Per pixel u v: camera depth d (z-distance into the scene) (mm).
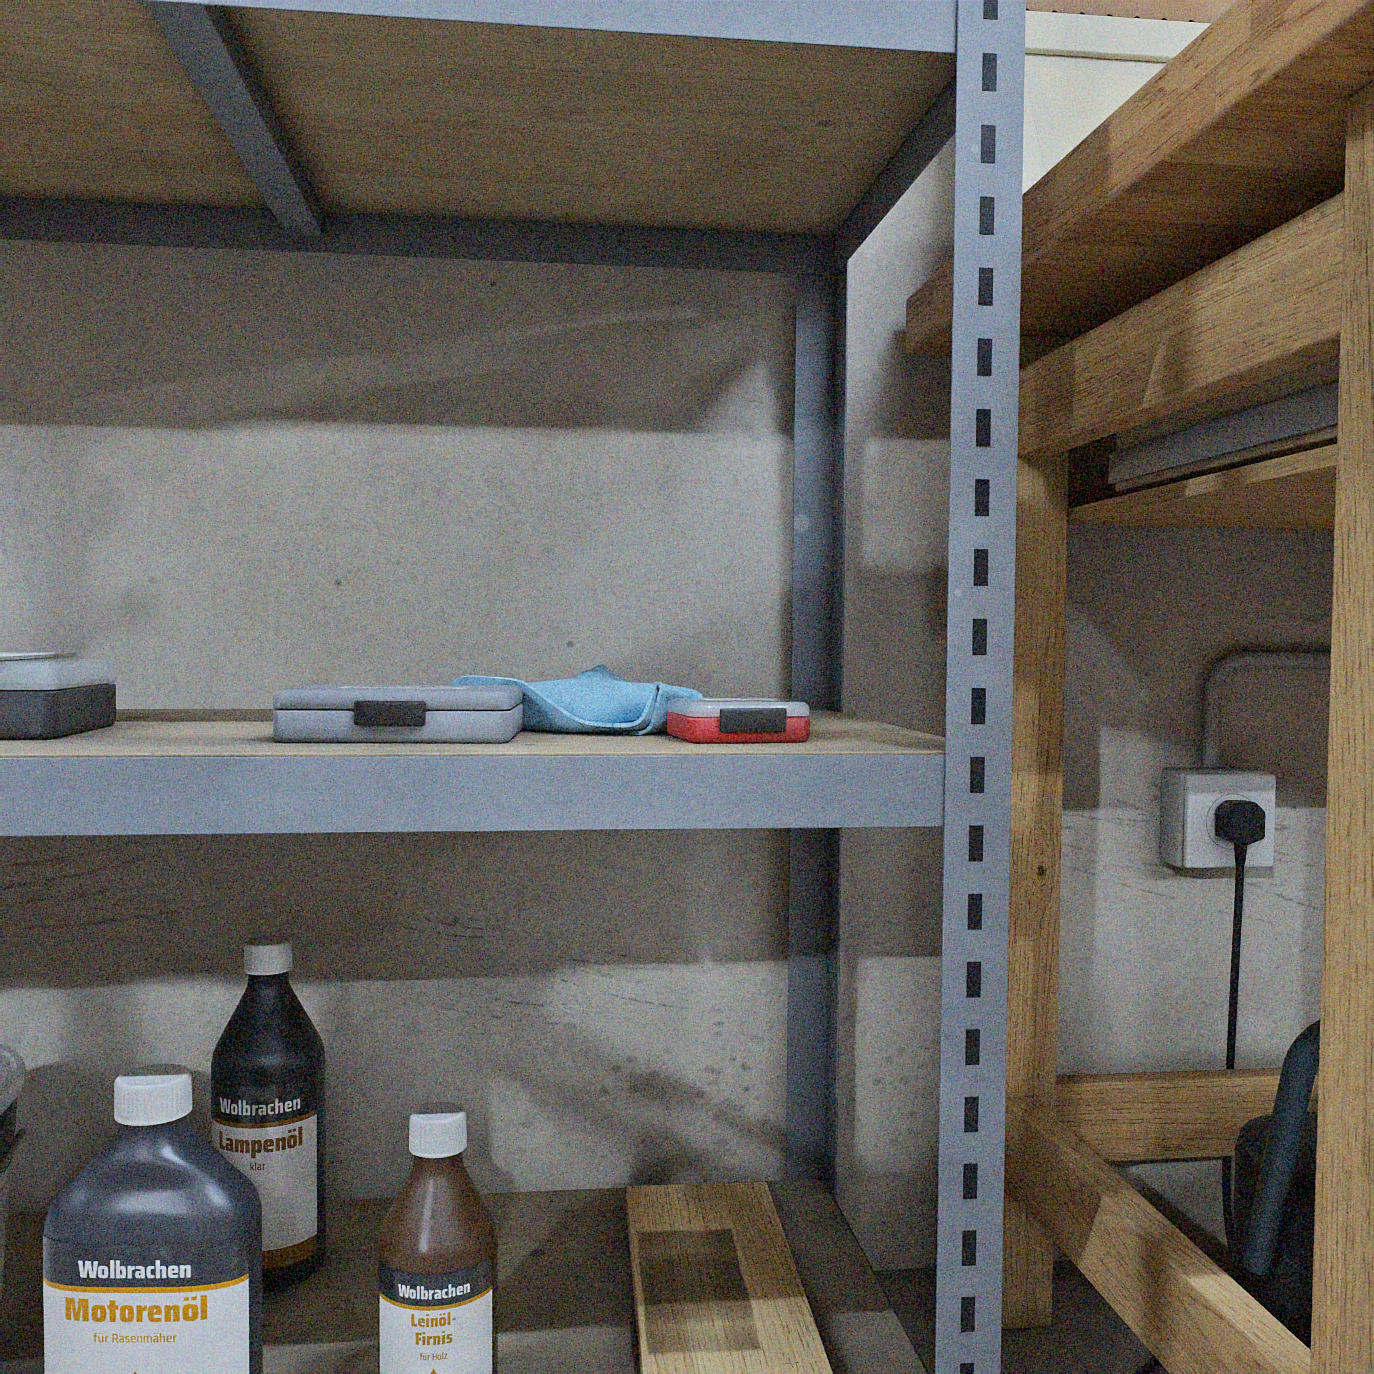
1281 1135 886
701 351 1107
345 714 714
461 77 788
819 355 1097
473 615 1093
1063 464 1037
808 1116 1125
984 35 679
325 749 677
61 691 735
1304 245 643
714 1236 976
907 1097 1159
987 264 684
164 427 1056
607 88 802
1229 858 1133
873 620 1136
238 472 1065
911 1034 1157
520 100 821
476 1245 750
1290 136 624
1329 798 588
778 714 735
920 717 1145
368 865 1092
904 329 1128
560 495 1098
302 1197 929
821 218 1047
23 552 1047
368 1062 1099
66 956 1065
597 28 657
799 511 1101
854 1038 1150
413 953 1099
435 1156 752
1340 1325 579
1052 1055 1057
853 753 692
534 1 652
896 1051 1156
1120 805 1171
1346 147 577
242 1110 911
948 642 691
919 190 1124
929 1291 1126
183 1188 710
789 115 842
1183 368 762
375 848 1092
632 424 1103
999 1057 704
